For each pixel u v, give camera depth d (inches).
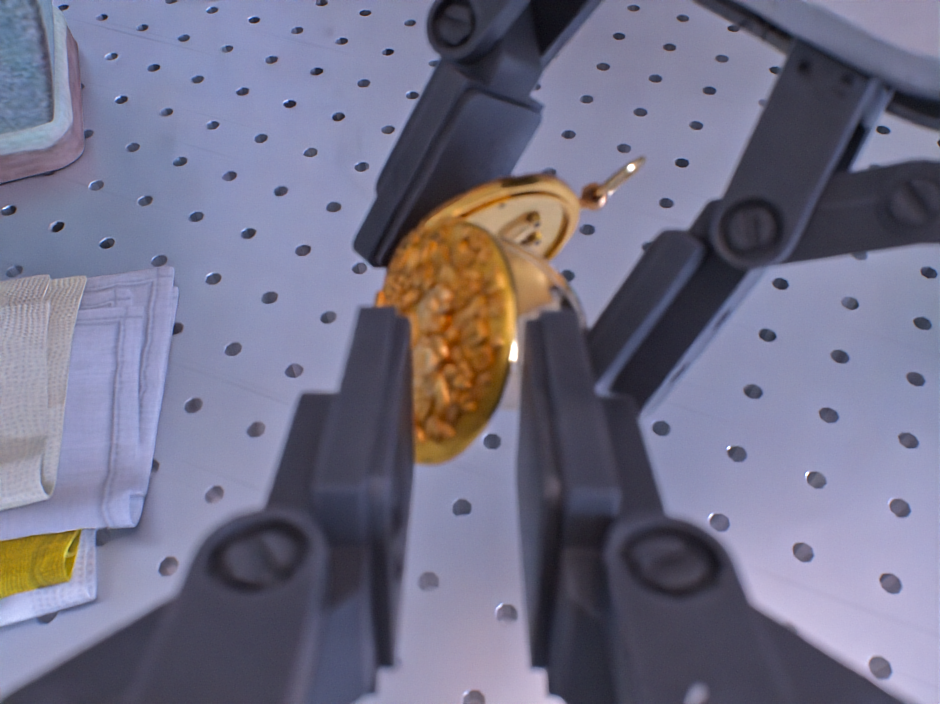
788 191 4.49
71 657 2.72
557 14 5.96
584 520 3.09
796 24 4.27
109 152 13.65
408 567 9.36
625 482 3.54
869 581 9.12
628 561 2.95
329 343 11.23
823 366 10.80
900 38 3.92
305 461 3.62
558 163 13.20
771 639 2.83
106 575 9.40
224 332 11.39
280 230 12.50
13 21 10.63
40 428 9.82
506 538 9.53
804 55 4.36
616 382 5.39
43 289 11.65
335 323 11.43
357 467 3.11
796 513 9.61
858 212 4.52
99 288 11.81
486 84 5.61
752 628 2.61
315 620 2.73
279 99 14.33
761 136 4.53
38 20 10.77
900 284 11.56
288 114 14.09
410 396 4.39
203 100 14.38
